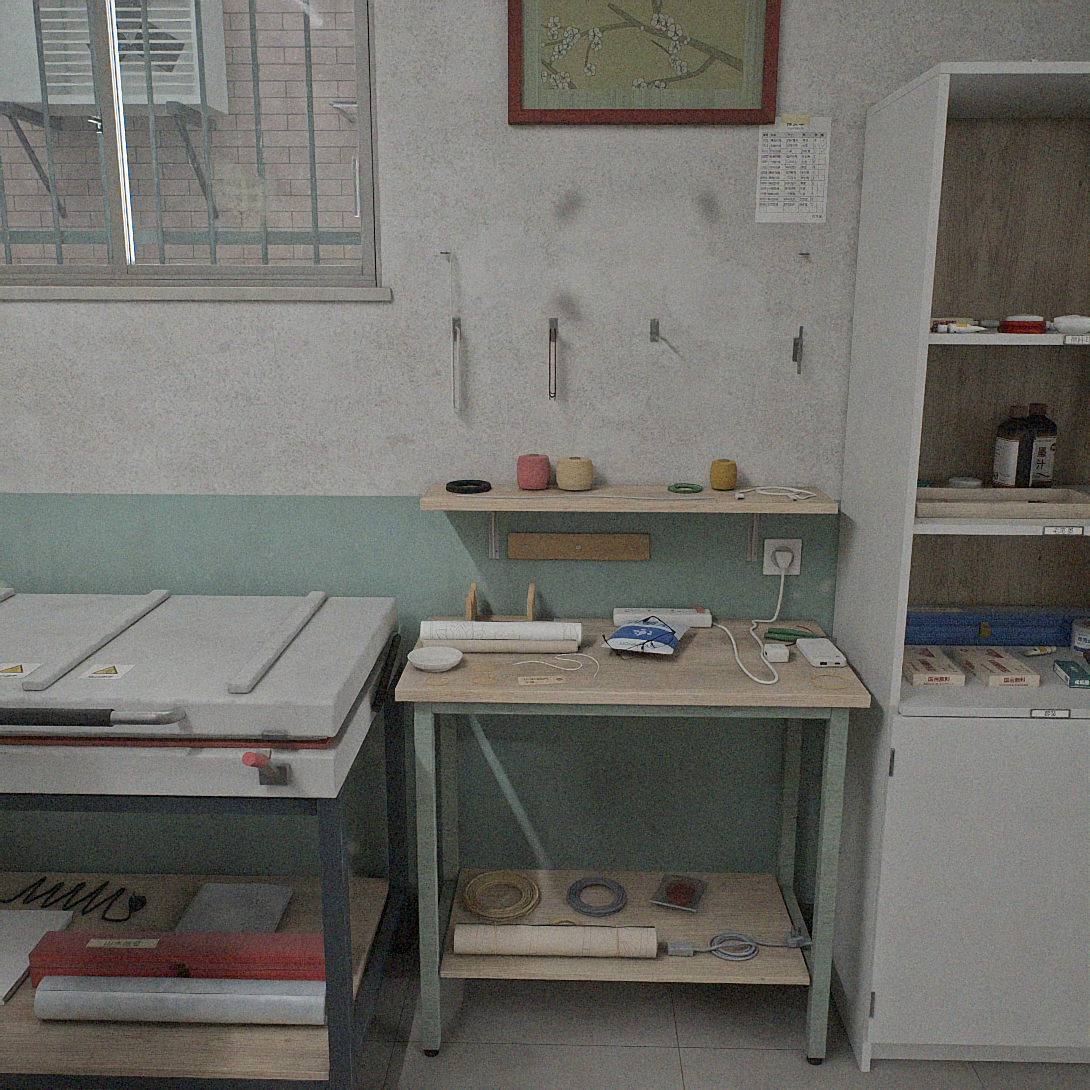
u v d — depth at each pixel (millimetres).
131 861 2652
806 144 2242
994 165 2234
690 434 2383
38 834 2642
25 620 2219
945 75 1778
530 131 2252
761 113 2211
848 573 2336
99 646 2041
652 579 2457
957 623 2344
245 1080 1949
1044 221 2256
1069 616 2334
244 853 2638
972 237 2267
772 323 2325
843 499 2385
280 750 1813
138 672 1917
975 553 2417
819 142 2241
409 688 2031
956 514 2009
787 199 2267
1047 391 2333
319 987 2051
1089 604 2436
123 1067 1951
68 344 2376
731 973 2191
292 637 2097
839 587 2413
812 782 2557
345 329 2353
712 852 2604
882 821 2070
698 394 2363
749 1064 2220
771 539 2422
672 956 2247
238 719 1794
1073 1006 2132
